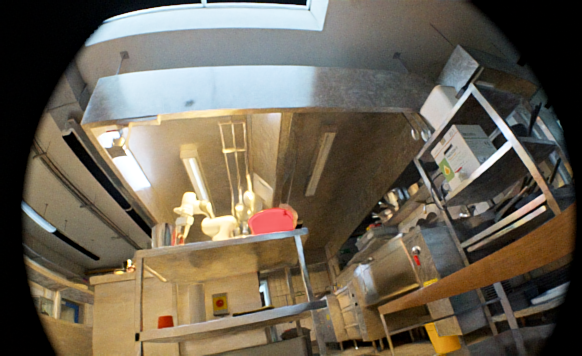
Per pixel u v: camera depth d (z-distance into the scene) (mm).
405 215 3025
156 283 1412
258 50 2407
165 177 2832
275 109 1824
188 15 2180
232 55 2393
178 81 1811
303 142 2825
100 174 2713
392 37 2526
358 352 3110
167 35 2045
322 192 3954
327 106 1902
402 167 3040
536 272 1572
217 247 1027
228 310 1354
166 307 1360
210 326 881
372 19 2310
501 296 1050
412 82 2304
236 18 2238
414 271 1739
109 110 1582
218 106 1730
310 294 991
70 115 2127
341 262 7681
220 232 1757
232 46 2308
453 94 1569
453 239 1621
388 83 2213
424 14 2305
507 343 799
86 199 3783
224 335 1343
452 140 1519
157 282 1416
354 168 3530
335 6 2141
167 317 953
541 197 1016
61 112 2050
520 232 1376
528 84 2376
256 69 2010
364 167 3562
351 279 2891
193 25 2081
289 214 1498
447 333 1474
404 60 2823
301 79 2027
